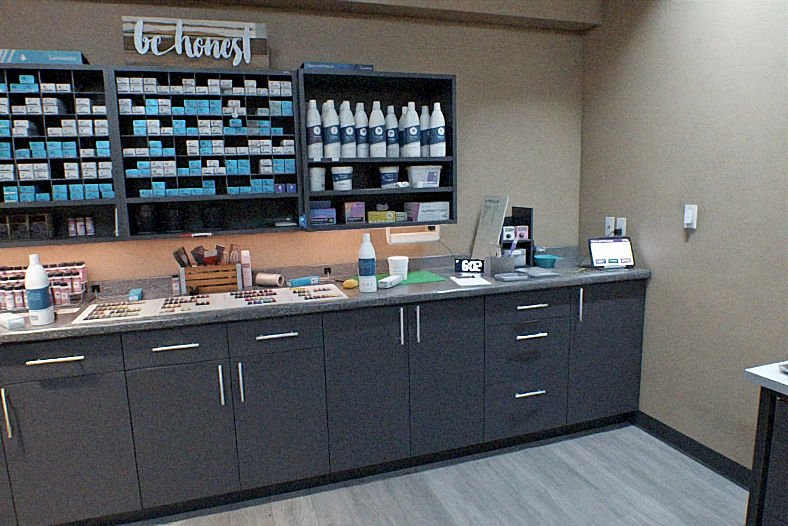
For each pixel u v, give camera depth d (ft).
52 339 6.443
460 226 10.171
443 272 9.562
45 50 7.587
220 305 7.326
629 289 9.256
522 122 10.276
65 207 7.945
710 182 7.964
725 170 7.704
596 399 9.380
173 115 7.757
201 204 8.576
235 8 8.335
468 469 8.536
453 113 8.727
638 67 9.141
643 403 9.640
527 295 8.583
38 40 7.539
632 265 9.409
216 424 7.257
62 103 7.401
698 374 8.432
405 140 8.667
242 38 7.737
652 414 9.444
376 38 9.127
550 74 10.322
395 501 7.727
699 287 8.300
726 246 7.787
